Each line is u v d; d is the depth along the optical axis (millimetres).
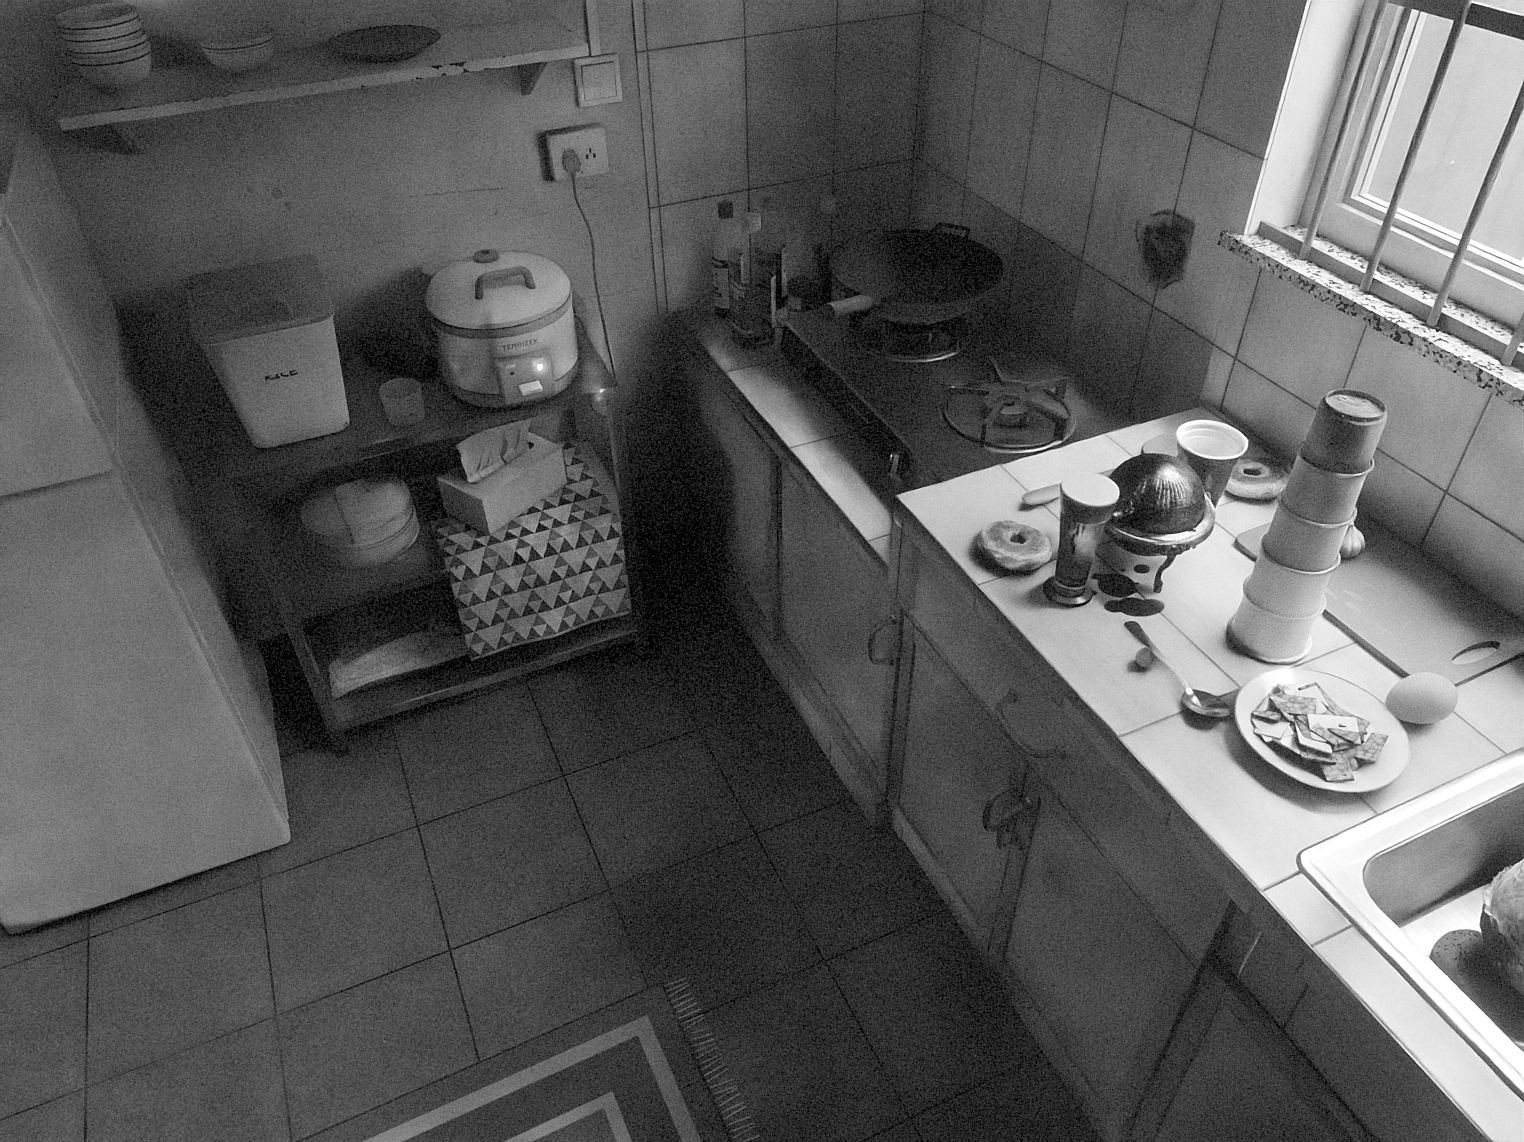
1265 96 1570
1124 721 1312
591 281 2315
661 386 2541
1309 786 1234
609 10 2014
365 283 2123
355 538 2117
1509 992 1197
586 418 2508
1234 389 1782
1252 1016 1229
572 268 2281
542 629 2340
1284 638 1359
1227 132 1650
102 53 1608
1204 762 1263
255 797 2012
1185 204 1767
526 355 1932
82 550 1605
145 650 1743
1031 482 1684
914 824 2020
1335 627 1429
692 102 2172
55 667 1696
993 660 1552
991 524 1569
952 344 2065
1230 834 1187
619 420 2124
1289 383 1675
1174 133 1747
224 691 1886
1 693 1684
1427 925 1299
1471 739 1282
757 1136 1725
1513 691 1338
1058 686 1382
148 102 1638
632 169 2209
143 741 1841
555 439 2507
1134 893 1385
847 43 2232
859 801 2197
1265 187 1637
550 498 2330
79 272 1722
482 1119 1748
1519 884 1152
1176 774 1250
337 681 2289
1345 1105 1158
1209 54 1640
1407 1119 1078
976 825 1774
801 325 2167
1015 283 2252
